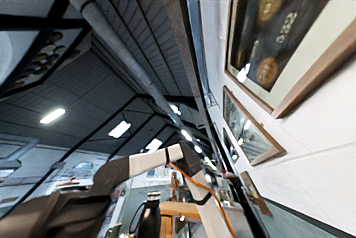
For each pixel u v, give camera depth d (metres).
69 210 0.162
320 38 0.219
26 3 2.733
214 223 0.241
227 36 0.523
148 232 0.248
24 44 3.715
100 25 2.405
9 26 2.706
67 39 4.886
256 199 0.956
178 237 2.655
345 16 0.193
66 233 0.146
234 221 1.535
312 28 0.226
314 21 0.223
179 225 1.095
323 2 0.210
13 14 2.778
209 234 0.243
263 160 0.576
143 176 4.063
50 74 6.798
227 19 0.490
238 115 0.700
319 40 0.221
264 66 0.350
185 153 0.297
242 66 0.472
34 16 3.087
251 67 0.413
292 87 0.274
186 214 0.984
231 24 0.484
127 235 1.948
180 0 0.606
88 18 2.336
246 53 0.422
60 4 3.140
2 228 0.141
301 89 0.257
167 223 1.027
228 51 0.571
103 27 2.435
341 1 0.194
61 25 3.642
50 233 0.153
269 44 0.315
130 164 0.218
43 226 0.142
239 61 0.486
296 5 0.244
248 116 0.548
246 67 0.444
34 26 3.058
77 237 0.149
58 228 0.162
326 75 0.227
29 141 7.303
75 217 0.157
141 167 0.229
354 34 0.181
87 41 6.462
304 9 0.233
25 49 3.937
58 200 0.166
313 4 0.221
